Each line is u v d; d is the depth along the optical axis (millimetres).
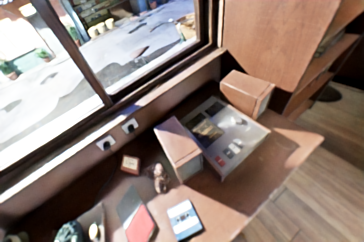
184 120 620
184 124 605
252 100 504
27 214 598
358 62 976
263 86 510
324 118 963
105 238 436
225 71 779
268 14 473
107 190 560
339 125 906
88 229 463
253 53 585
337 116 947
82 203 555
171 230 415
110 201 527
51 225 533
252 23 532
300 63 459
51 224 535
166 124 527
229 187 444
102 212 488
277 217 710
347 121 909
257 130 490
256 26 524
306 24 403
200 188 466
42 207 597
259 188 419
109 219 486
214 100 648
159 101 682
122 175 585
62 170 582
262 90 499
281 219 701
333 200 692
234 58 683
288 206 725
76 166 610
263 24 501
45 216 565
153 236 418
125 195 523
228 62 728
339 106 987
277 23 463
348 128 880
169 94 695
